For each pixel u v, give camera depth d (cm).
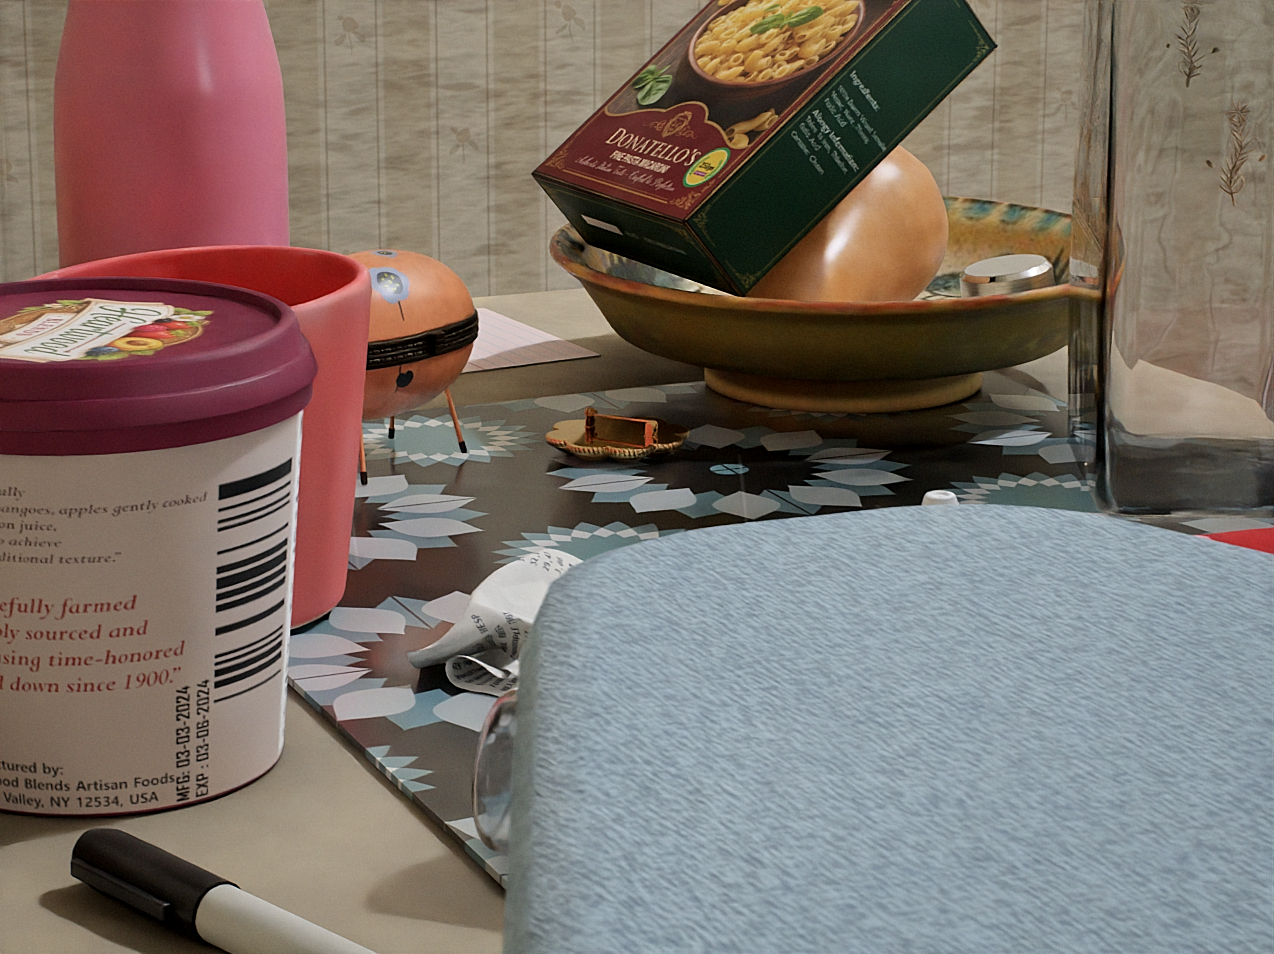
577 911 32.4
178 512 77.9
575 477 109.6
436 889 75.6
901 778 36.0
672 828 34.4
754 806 35.1
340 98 179.7
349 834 78.9
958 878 33.2
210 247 97.5
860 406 118.0
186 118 98.2
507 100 183.7
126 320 82.3
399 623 94.1
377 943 72.5
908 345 113.1
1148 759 36.7
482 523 104.2
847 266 117.5
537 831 35.0
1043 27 196.6
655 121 118.7
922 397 118.6
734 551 44.7
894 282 119.9
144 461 77.1
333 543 93.0
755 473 110.2
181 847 78.1
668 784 35.7
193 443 77.3
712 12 123.0
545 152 185.4
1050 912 32.3
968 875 33.3
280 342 79.7
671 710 38.1
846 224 118.3
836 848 33.9
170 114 98.0
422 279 109.1
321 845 78.2
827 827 34.5
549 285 187.5
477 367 126.1
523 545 101.8
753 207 112.0
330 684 88.8
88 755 79.2
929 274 121.4
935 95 114.2
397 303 107.9
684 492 107.8
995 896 32.7
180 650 79.1
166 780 80.0
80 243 100.0
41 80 172.7
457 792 80.8
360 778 82.6
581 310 136.5
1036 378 124.9
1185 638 41.2
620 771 36.1
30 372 76.2
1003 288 121.5
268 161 100.3
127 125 98.2
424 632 93.3
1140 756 36.8
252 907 71.0
